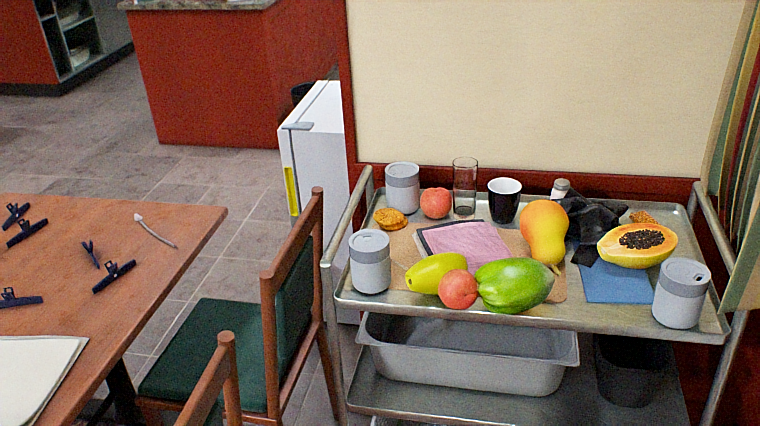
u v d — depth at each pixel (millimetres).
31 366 1390
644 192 1686
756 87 1257
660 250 1402
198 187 3662
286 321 1587
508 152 1722
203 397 1146
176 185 3696
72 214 1977
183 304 2769
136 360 2491
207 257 3062
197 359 1801
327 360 2049
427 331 1802
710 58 1493
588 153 1677
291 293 1585
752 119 1242
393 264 1521
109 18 5502
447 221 1676
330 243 1425
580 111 1622
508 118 1671
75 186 3751
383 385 1644
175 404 1711
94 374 1387
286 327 1597
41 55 4835
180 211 1958
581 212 1523
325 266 1373
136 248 1797
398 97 1702
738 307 1182
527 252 1534
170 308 2751
